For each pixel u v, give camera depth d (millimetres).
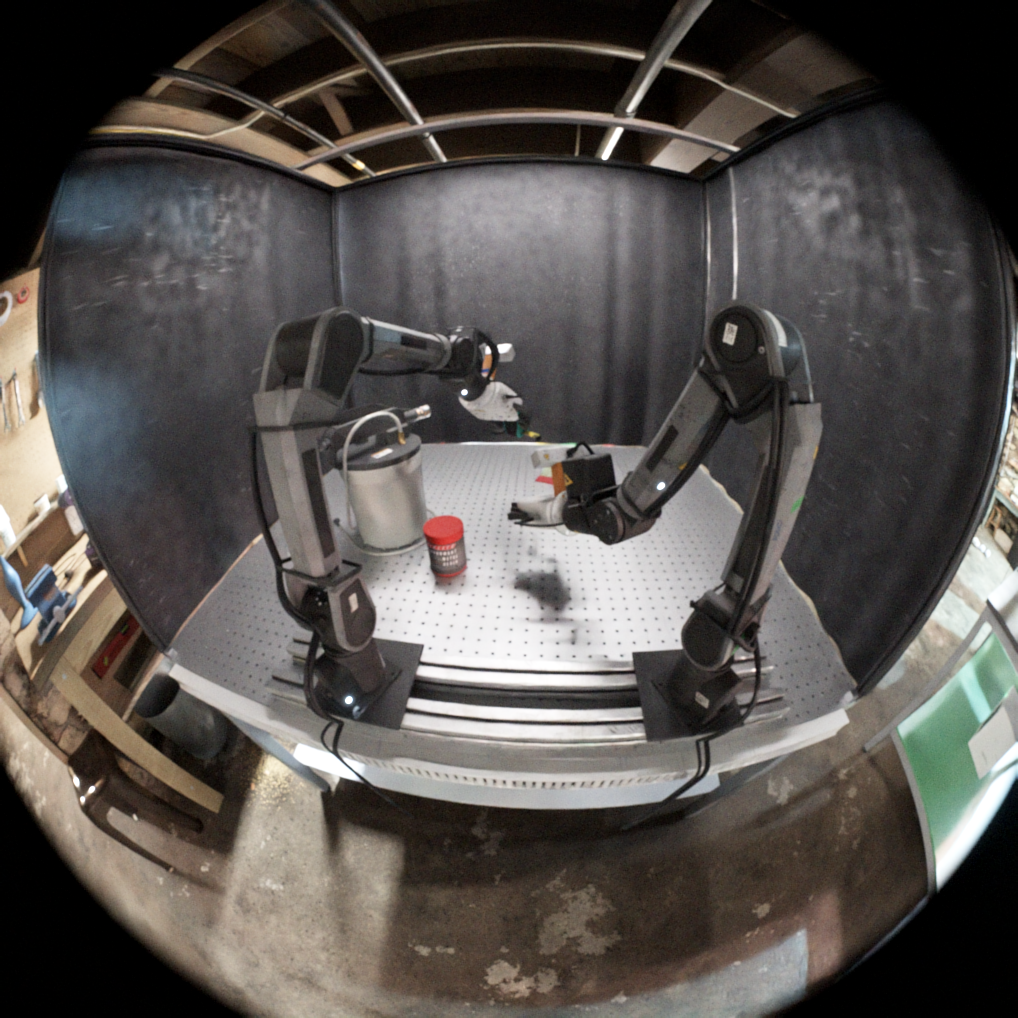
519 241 915
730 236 692
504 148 947
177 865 331
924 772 325
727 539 742
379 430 671
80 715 403
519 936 470
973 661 505
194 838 483
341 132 604
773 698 354
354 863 639
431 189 817
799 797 676
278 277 701
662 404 1156
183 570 515
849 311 355
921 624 232
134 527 388
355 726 392
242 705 386
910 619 250
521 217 869
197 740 763
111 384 294
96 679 464
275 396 237
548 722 379
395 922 480
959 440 172
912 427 268
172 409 464
